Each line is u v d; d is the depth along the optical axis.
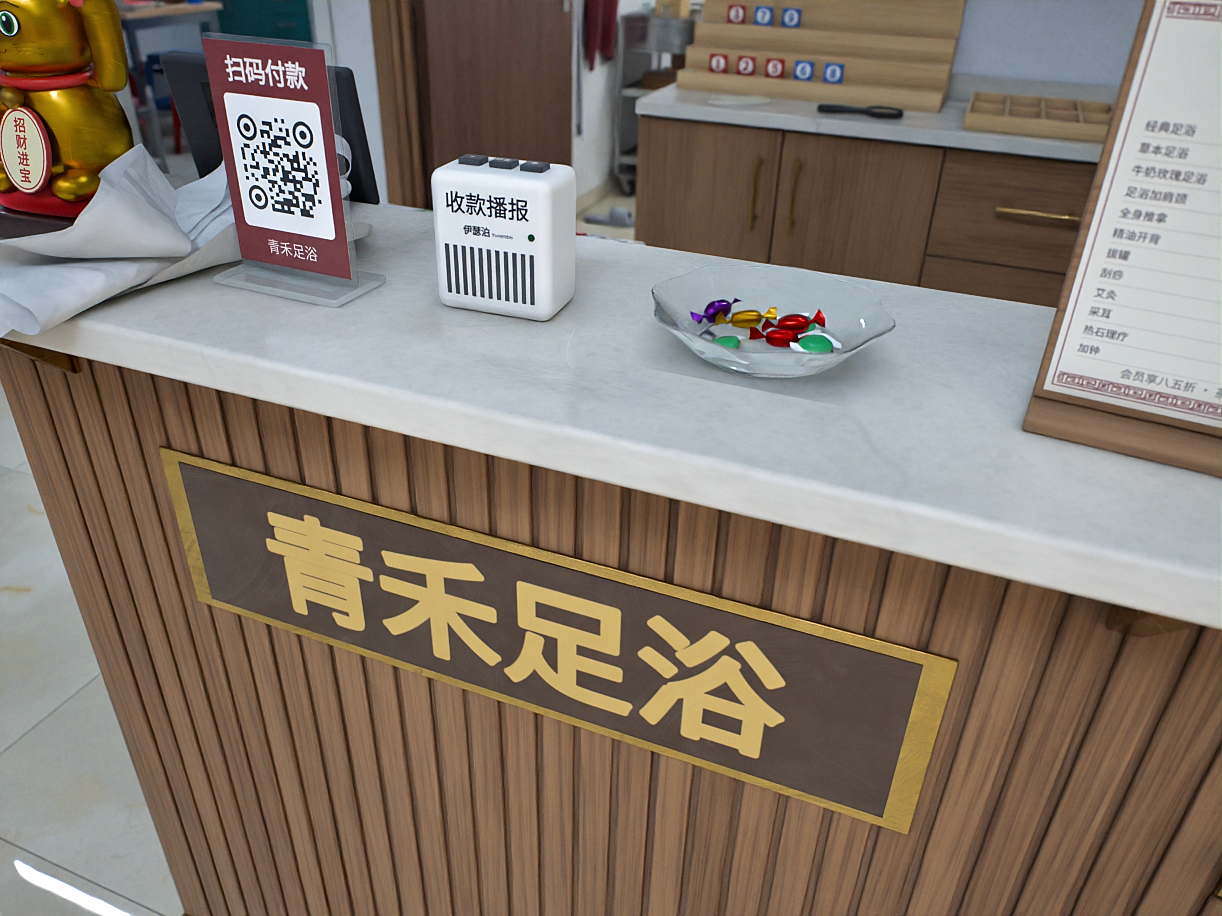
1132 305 0.490
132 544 0.893
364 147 0.864
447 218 0.614
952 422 0.525
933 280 2.129
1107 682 0.570
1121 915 0.650
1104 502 0.457
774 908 0.787
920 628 0.601
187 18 5.212
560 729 0.782
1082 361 0.515
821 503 0.468
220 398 0.756
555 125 3.700
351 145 0.857
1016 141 1.914
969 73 2.257
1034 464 0.487
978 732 0.621
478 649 0.768
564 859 0.868
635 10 4.624
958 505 0.452
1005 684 0.595
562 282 0.635
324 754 0.949
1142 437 0.498
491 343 0.602
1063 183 1.936
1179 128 0.446
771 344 0.592
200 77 0.874
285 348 0.587
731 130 2.142
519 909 0.939
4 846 1.469
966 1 2.189
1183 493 0.466
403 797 0.922
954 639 0.594
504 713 0.808
